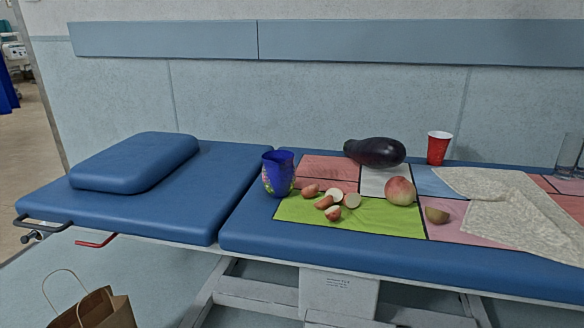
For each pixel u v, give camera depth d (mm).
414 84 1223
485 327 1140
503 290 670
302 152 1253
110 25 1388
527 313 1280
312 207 890
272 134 1446
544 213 845
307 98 1341
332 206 854
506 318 1260
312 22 1196
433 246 736
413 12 1127
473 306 1224
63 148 1774
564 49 1049
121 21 1372
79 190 989
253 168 1130
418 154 1329
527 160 1239
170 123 1547
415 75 1209
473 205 885
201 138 1541
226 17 1283
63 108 1662
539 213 791
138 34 1375
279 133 1436
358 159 1094
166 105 1512
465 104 1209
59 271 1515
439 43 1128
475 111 1211
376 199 926
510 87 1151
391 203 906
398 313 1169
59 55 1536
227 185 1012
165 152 1093
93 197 949
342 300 1064
